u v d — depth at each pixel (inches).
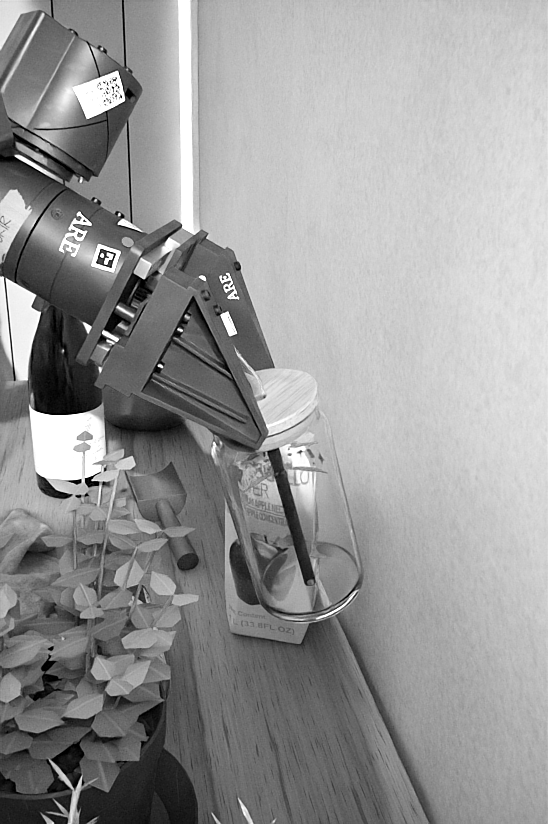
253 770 22.47
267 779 22.19
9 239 17.04
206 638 27.75
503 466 16.87
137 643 14.70
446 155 18.84
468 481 18.58
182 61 64.91
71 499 18.39
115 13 62.40
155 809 20.96
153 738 17.68
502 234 16.40
